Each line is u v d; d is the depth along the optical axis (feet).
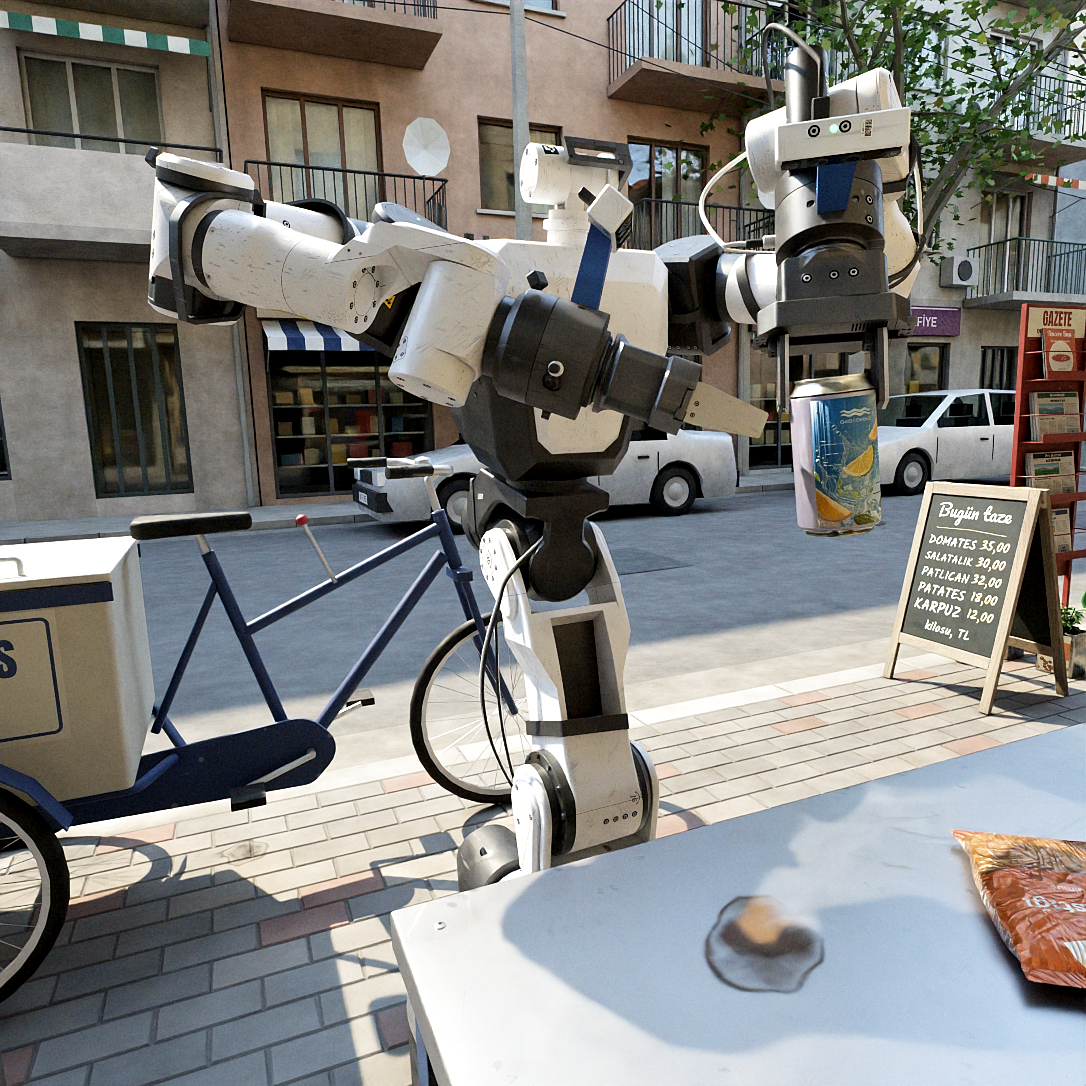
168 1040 4.760
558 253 3.024
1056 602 9.612
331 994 5.088
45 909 4.961
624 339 1.947
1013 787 2.232
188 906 6.080
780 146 1.820
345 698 6.771
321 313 2.029
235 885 6.343
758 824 2.071
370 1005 4.981
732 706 9.939
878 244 2.090
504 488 3.559
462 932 1.667
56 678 5.056
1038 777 2.288
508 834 4.820
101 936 5.761
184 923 5.872
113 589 5.273
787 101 2.080
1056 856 1.740
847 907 1.712
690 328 3.522
